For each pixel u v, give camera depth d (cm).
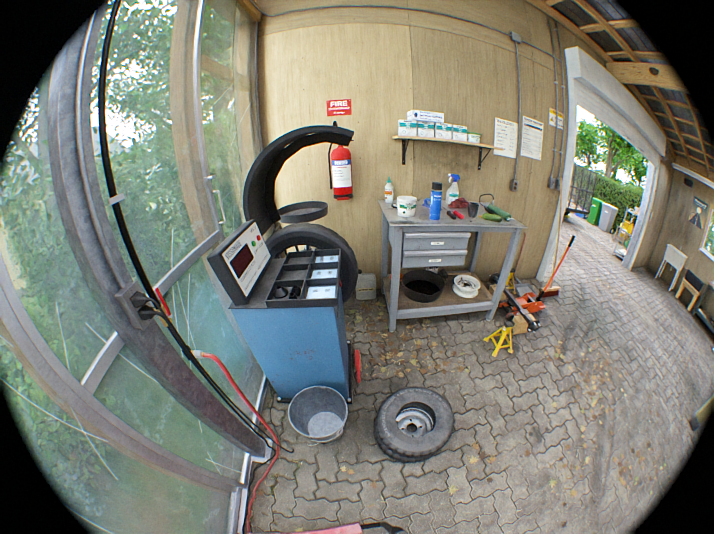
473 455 87.7
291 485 78.9
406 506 68.9
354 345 166.2
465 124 143.2
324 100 132.7
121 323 32.6
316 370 106.1
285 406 121.0
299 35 98.7
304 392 106.8
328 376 109.4
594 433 68.6
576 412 87.9
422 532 54.9
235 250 80.9
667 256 157.0
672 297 138.7
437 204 125.2
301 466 89.2
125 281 34.9
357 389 133.7
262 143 146.7
